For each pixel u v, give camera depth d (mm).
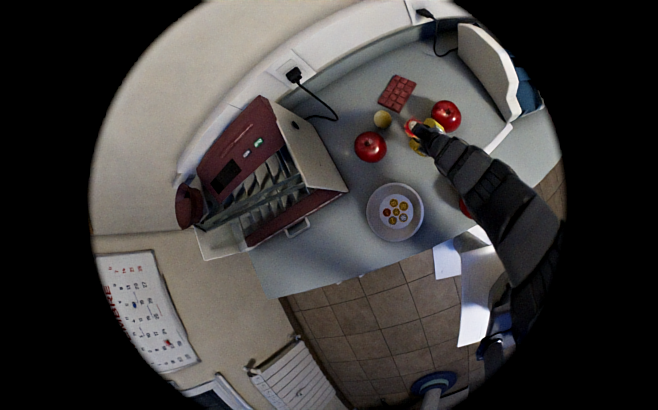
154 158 481
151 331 593
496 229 95
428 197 448
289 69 397
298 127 435
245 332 1222
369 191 513
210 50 278
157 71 225
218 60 320
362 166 520
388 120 453
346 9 284
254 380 918
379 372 1349
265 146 402
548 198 739
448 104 342
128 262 686
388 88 470
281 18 278
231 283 1367
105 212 447
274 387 966
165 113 363
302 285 607
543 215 54
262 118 375
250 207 514
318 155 463
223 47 291
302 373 1250
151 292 759
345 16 286
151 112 322
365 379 1404
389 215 486
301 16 290
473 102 375
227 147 415
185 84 326
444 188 430
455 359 1044
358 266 527
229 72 374
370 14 284
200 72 322
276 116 377
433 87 424
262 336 1322
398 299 1322
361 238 524
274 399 886
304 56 381
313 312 1638
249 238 609
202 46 253
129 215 634
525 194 77
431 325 1193
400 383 1243
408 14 281
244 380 921
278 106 414
